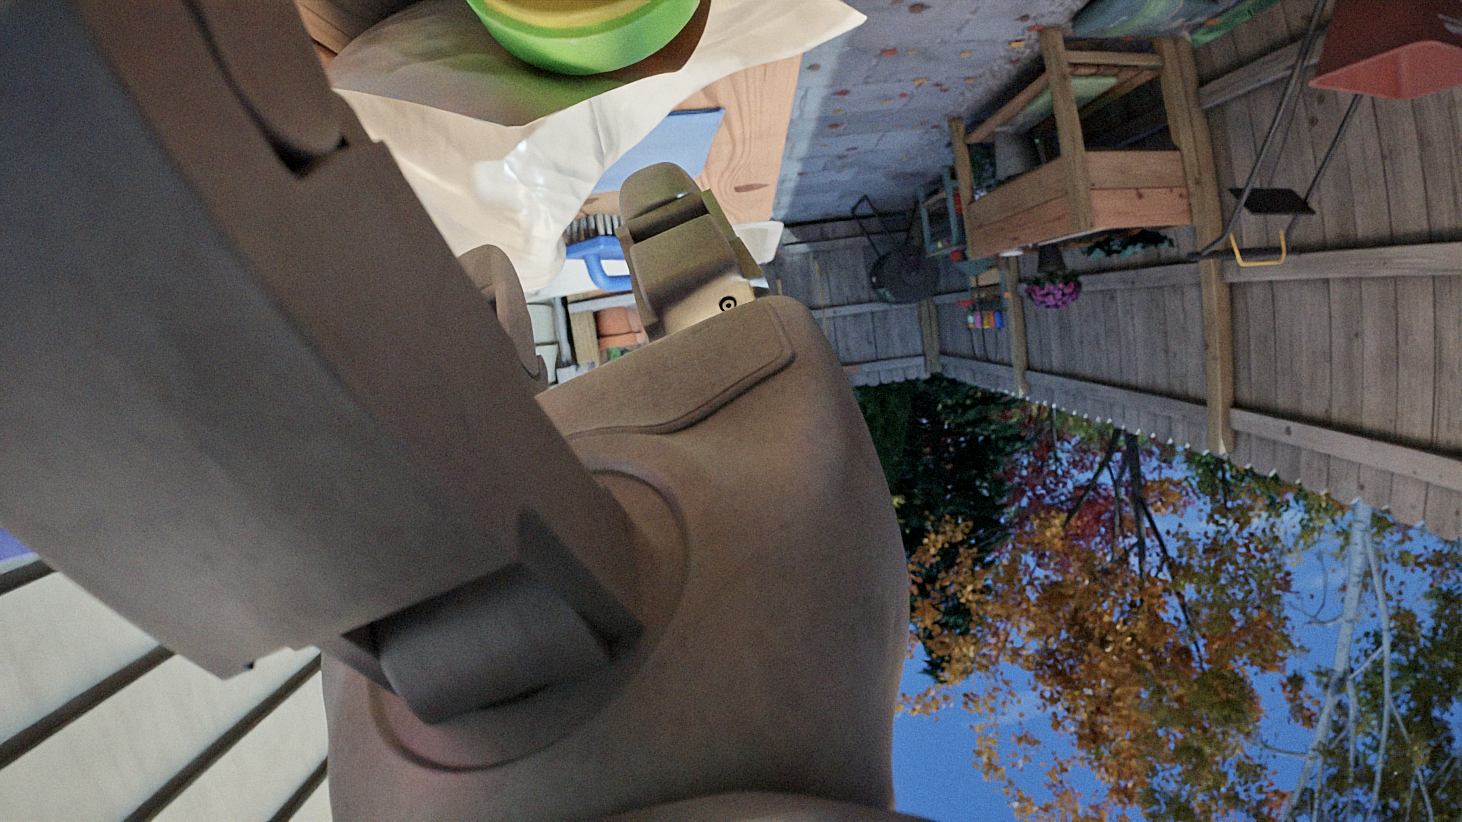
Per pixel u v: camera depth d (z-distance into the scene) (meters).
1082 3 1.726
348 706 0.050
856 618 0.053
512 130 0.218
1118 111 2.635
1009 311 4.349
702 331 0.089
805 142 3.331
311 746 0.562
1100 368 3.341
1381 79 0.975
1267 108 1.694
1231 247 2.085
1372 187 1.336
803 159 3.714
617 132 0.300
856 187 4.812
